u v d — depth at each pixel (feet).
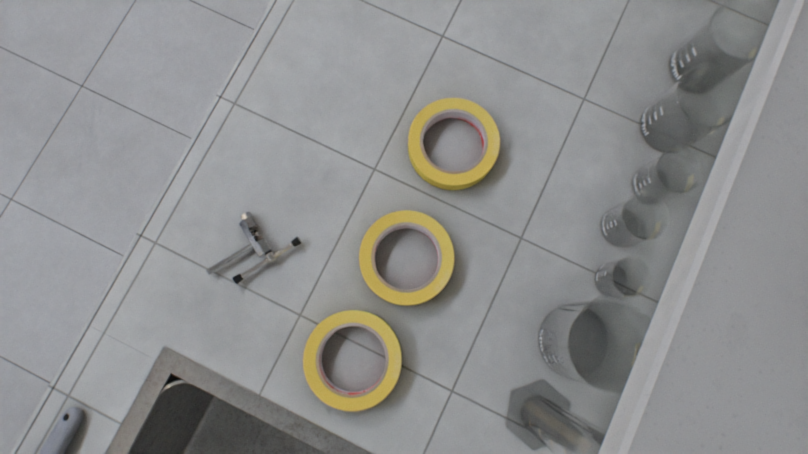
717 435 0.575
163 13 5.395
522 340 2.005
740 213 0.617
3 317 4.878
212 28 5.365
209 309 2.028
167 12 5.397
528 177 2.113
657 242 2.067
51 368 4.799
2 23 5.382
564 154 2.129
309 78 2.188
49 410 1.967
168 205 2.098
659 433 0.576
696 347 0.591
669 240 2.068
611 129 2.146
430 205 2.095
